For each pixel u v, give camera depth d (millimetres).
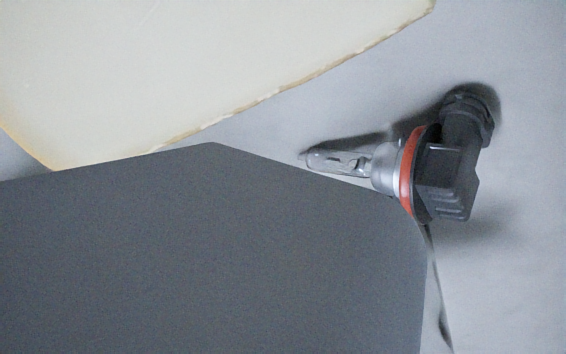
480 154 450
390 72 406
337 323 61
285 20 336
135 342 55
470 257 509
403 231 81
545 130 442
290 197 81
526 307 551
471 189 414
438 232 491
